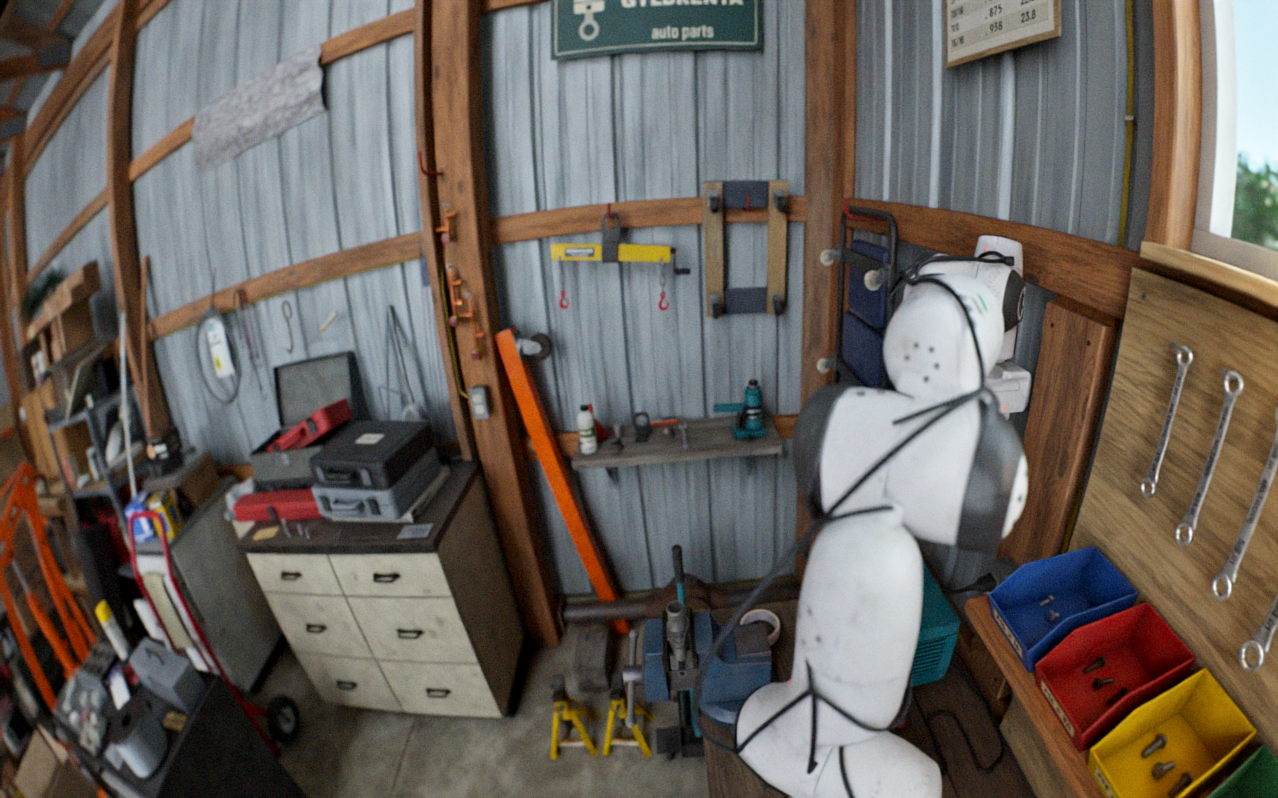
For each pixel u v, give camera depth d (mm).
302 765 1394
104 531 1170
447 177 1406
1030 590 632
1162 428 481
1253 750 319
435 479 1623
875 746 480
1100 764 384
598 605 1961
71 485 991
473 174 1432
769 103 1652
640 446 1851
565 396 1975
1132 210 552
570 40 1415
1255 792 296
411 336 1747
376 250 1553
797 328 2008
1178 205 415
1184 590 462
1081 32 557
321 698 1720
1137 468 547
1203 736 393
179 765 622
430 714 1797
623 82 1543
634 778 1675
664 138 1648
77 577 1118
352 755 1522
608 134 1609
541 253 1740
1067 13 569
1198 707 410
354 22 1199
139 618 1473
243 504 1340
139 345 1253
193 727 733
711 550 2362
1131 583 556
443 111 1314
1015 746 810
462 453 1747
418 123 1275
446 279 1546
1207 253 414
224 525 1575
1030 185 772
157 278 1269
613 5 1390
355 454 1364
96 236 983
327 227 1494
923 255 711
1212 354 414
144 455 1380
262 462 1433
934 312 411
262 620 1767
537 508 2136
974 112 897
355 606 1444
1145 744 418
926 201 1167
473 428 1773
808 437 442
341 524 1413
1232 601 386
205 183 1219
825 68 1591
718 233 1734
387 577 1418
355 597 1430
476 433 1773
